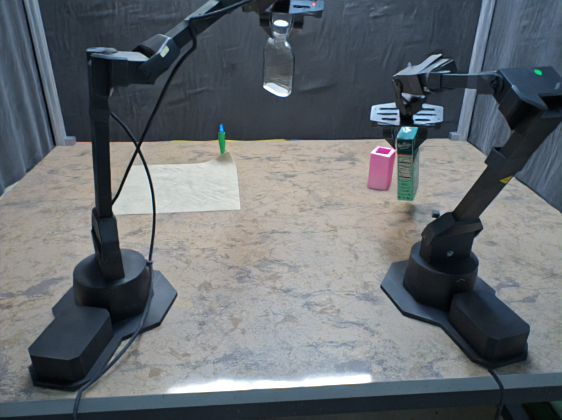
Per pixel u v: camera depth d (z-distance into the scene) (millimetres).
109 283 773
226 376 705
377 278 935
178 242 1047
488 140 1556
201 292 887
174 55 687
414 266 852
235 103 1609
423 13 1523
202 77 1563
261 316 828
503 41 1469
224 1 703
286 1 832
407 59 1589
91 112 688
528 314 843
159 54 661
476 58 1569
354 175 1404
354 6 1501
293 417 1593
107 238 742
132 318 804
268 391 691
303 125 1670
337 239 1069
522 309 856
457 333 783
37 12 1405
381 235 1088
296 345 765
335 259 995
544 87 606
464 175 1417
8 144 1281
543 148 1283
